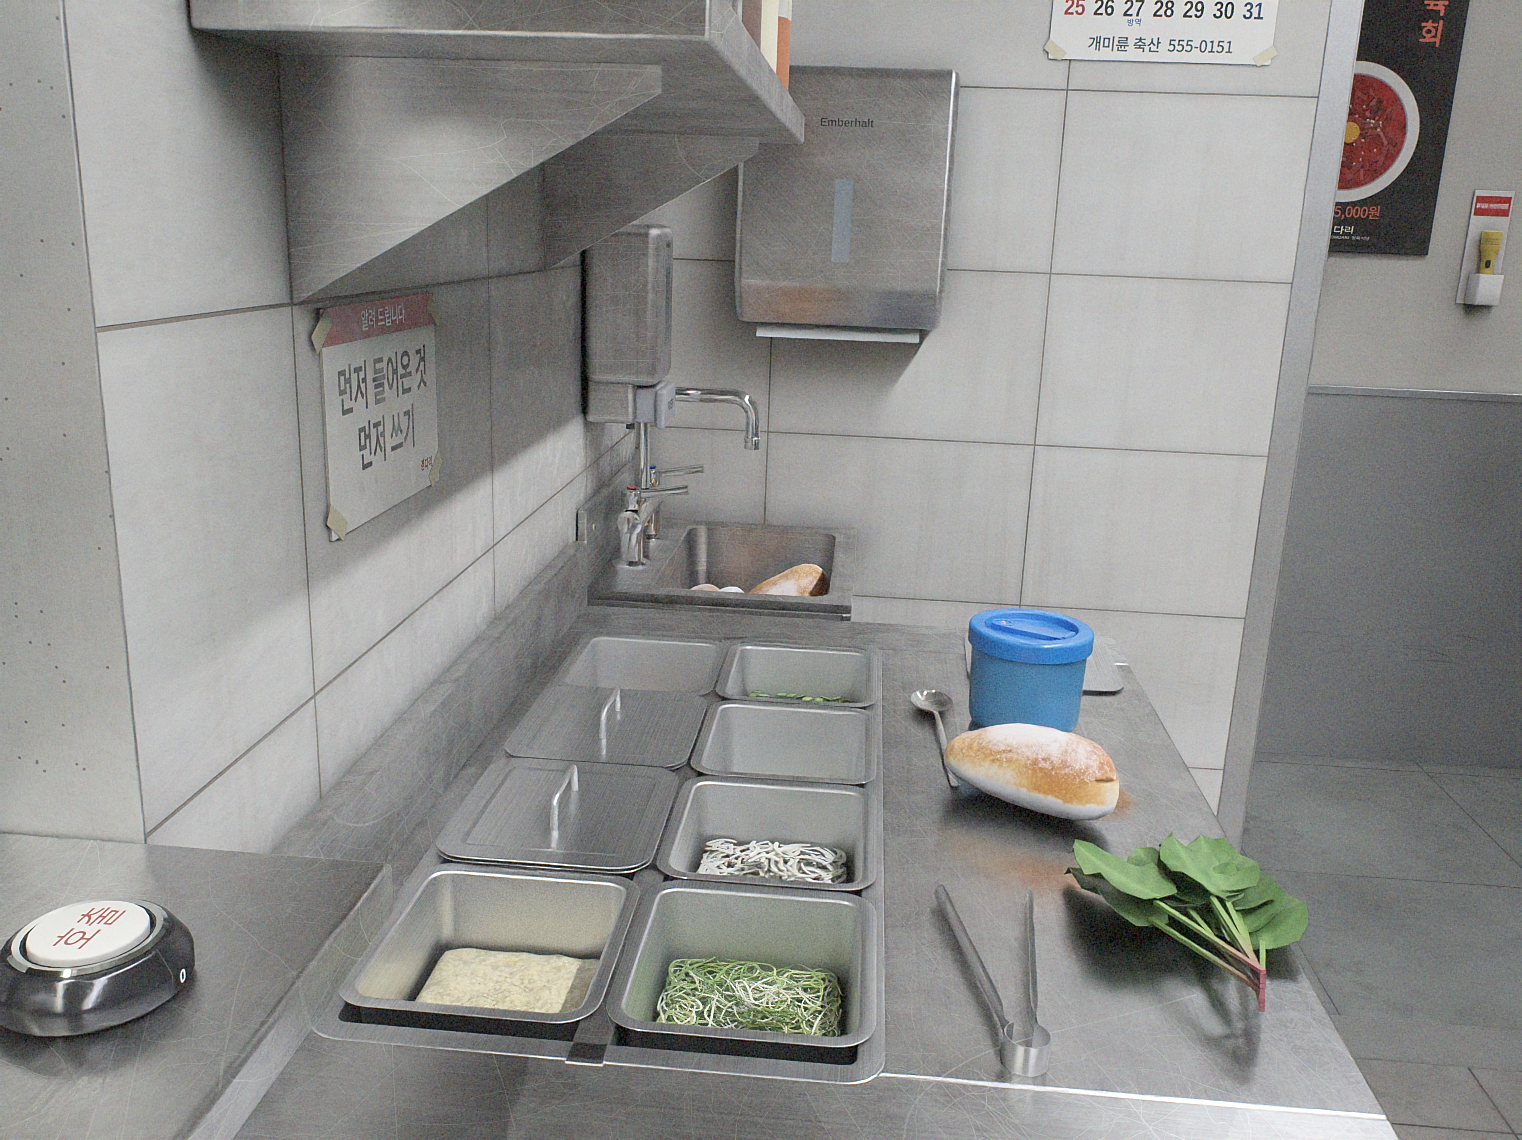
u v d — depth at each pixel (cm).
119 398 59.0
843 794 105.6
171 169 62.2
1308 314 181.2
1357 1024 219.9
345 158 73.3
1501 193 295.8
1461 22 287.2
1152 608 194.3
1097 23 173.9
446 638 108.5
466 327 109.1
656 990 86.0
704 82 79.0
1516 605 320.5
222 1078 46.2
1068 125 177.7
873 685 129.9
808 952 89.2
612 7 60.7
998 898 90.1
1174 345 184.1
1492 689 326.5
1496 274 300.4
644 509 169.5
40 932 50.2
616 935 83.0
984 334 186.1
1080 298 183.6
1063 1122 67.6
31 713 61.6
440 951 91.0
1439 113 292.4
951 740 117.6
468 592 113.9
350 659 88.0
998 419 189.0
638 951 81.4
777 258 173.0
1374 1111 69.3
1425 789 316.3
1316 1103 69.8
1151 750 117.0
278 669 77.0
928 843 97.7
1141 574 193.1
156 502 62.6
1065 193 180.1
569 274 144.9
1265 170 177.0
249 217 70.3
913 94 166.1
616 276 149.6
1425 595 321.9
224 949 54.1
